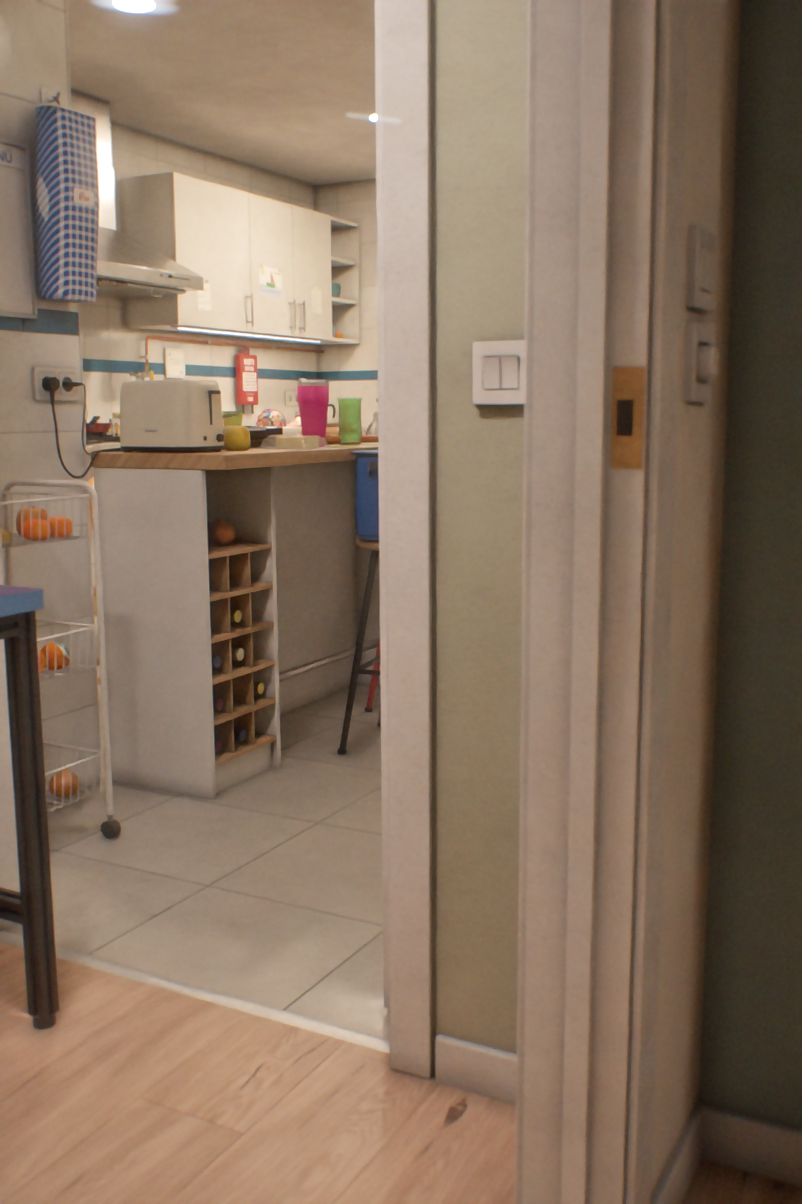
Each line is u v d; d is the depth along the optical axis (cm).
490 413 159.3
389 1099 173.8
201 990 206.8
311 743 364.3
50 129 280.3
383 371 181.8
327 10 398.1
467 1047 174.7
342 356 712.7
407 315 161.7
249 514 330.3
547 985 128.9
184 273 529.0
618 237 113.1
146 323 560.2
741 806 150.7
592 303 114.2
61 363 301.5
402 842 174.8
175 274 522.4
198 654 306.5
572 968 125.9
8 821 231.0
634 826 121.6
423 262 159.4
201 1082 178.4
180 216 546.9
